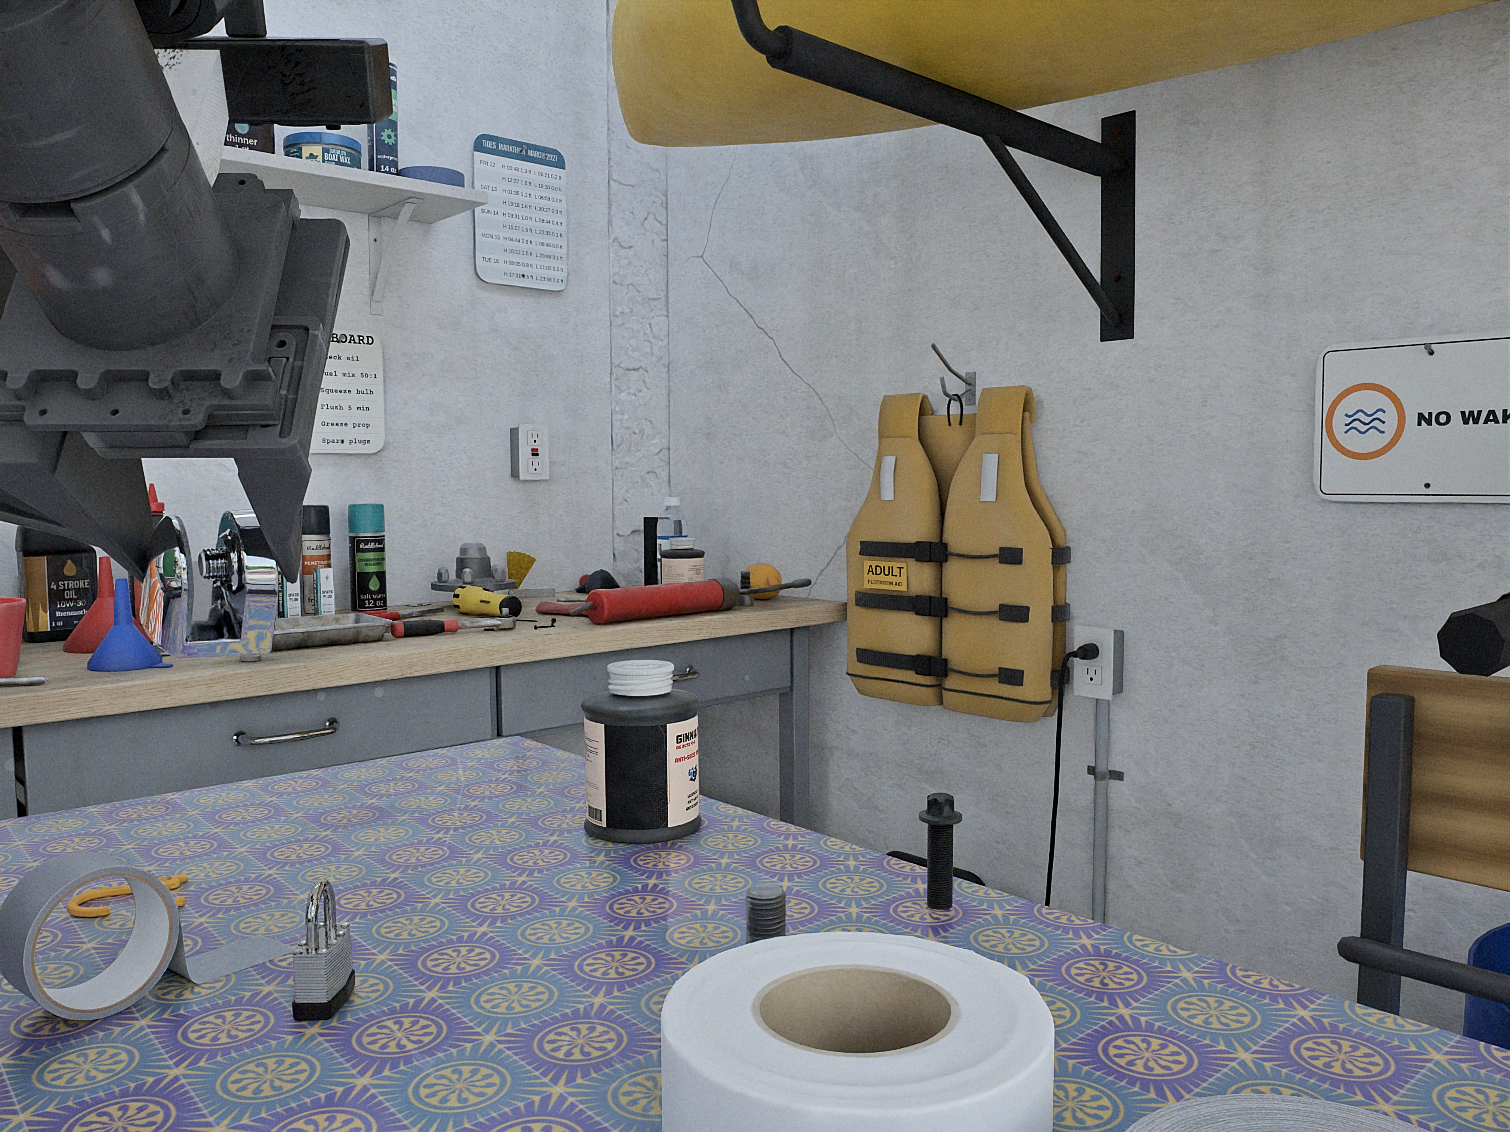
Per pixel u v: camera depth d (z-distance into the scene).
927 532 2.029
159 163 0.290
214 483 2.005
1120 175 1.822
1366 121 1.552
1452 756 1.011
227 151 1.781
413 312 2.245
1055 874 1.987
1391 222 1.537
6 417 0.325
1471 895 1.507
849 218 2.253
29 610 1.718
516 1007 0.577
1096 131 1.853
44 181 0.272
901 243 2.162
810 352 2.350
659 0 1.635
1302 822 1.670
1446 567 1.512
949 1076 0.403
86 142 0.269
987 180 2.013
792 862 0.798
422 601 2.288
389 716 1.674
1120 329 1.838
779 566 2.450
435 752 1.129
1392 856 1.022
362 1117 0.475
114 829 0.875
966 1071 0.406
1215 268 1.722
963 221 2.055
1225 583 1.738
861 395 2.255
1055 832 1.859
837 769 2.357
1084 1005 0.575
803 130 1.786
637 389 2.632
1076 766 1.946
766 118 1.733
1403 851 1.029
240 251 0.347
